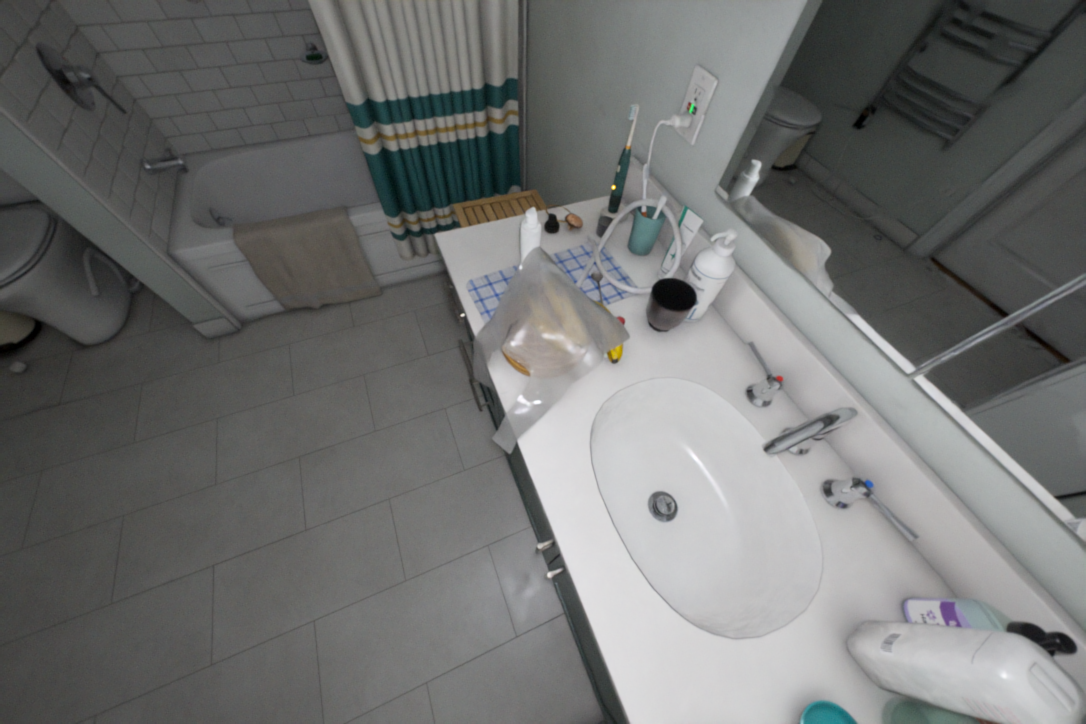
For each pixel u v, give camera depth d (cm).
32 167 106.3
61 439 146.1
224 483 140.3
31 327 168.3
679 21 69.3
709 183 74.6
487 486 144.1
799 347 65.2
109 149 129.6
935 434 52.0
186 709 107.5
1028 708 32.6
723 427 73.3
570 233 92.3
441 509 138.9
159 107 159.6
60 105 114.8
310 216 154.7
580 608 81.5
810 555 58.3
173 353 168.5
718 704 46.8
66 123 114.7
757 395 68.3
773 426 67.2
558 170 136.3
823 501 60.6
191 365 165.7
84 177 114.4
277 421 154.0
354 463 146.4
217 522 133.3
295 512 136.1
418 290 194.7
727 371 73.0
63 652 112.8
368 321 182.8
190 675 111.4
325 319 182.2
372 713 108.8
